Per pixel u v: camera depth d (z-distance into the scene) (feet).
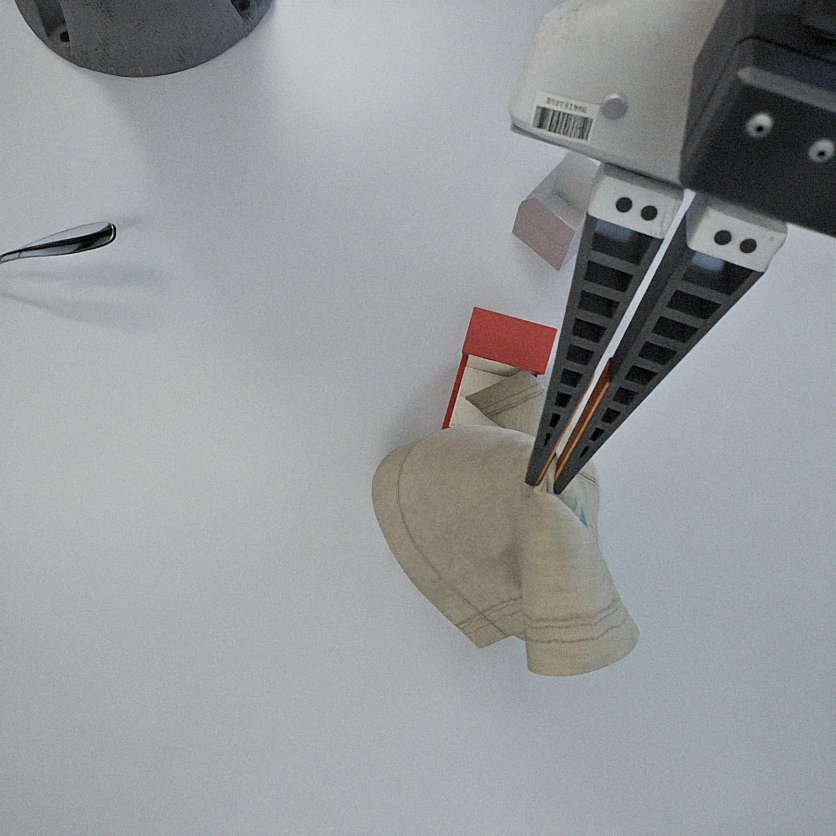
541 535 0.991
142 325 2.069
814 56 0.401
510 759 1.865
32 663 1.904
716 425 2.022
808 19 0.410
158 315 2.074
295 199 2.139
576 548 0.991
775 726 1.880
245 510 1.976
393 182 2.150
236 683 1.896
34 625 1.921
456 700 1.890
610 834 1.833
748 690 1.896
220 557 1.954
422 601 1.934
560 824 1.837
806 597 1.939
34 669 1.901
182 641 1.915
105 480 1.990
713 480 1.994
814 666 1.907
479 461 1.232
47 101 2.194
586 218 0.714
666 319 0.807
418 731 1.876
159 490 1.985
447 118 2.187
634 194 0.689
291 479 1.992
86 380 2.040
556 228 1.919
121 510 1.975
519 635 1.769
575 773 1.859
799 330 2.071
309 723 1.879
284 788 1.851
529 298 2.086
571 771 1.860
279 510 1.976
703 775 1.859
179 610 1.929
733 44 0.416
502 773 1.858
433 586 1.643
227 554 1.955
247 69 2.215
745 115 0.400
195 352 2.055
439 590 1.637
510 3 2.258
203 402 2.030
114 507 1.977
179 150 2.166
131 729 1.875
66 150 2.165
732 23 0.437
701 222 0.694
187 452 2.004
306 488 1.987
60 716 1.880
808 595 1.940
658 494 1.987
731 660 1.910
